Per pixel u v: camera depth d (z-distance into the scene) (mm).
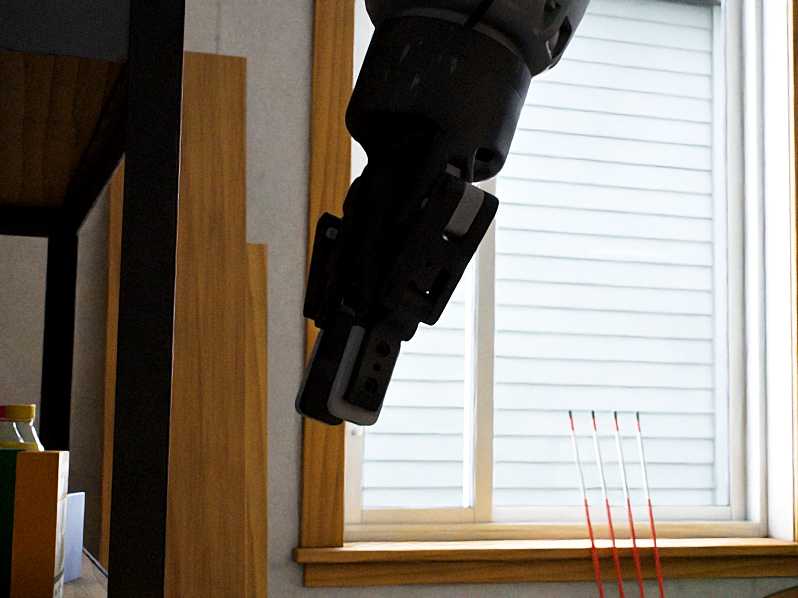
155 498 909
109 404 2407
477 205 528
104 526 2354
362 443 2781
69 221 1823
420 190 551
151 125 932
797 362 2992
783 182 3067
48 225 1813
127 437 907
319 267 612
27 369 2475
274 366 2625
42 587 935
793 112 3052
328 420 576
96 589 1100
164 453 914
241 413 2481
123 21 935
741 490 3106
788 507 2986
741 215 3176
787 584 2950
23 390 2469
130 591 898
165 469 913
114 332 2441
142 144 929
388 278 538
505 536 2852
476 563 2704
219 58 2637
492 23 575
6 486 1029
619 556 2777
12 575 932
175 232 931
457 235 532
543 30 579
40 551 937
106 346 2431
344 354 549
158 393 916
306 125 2693
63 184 1634
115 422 905
